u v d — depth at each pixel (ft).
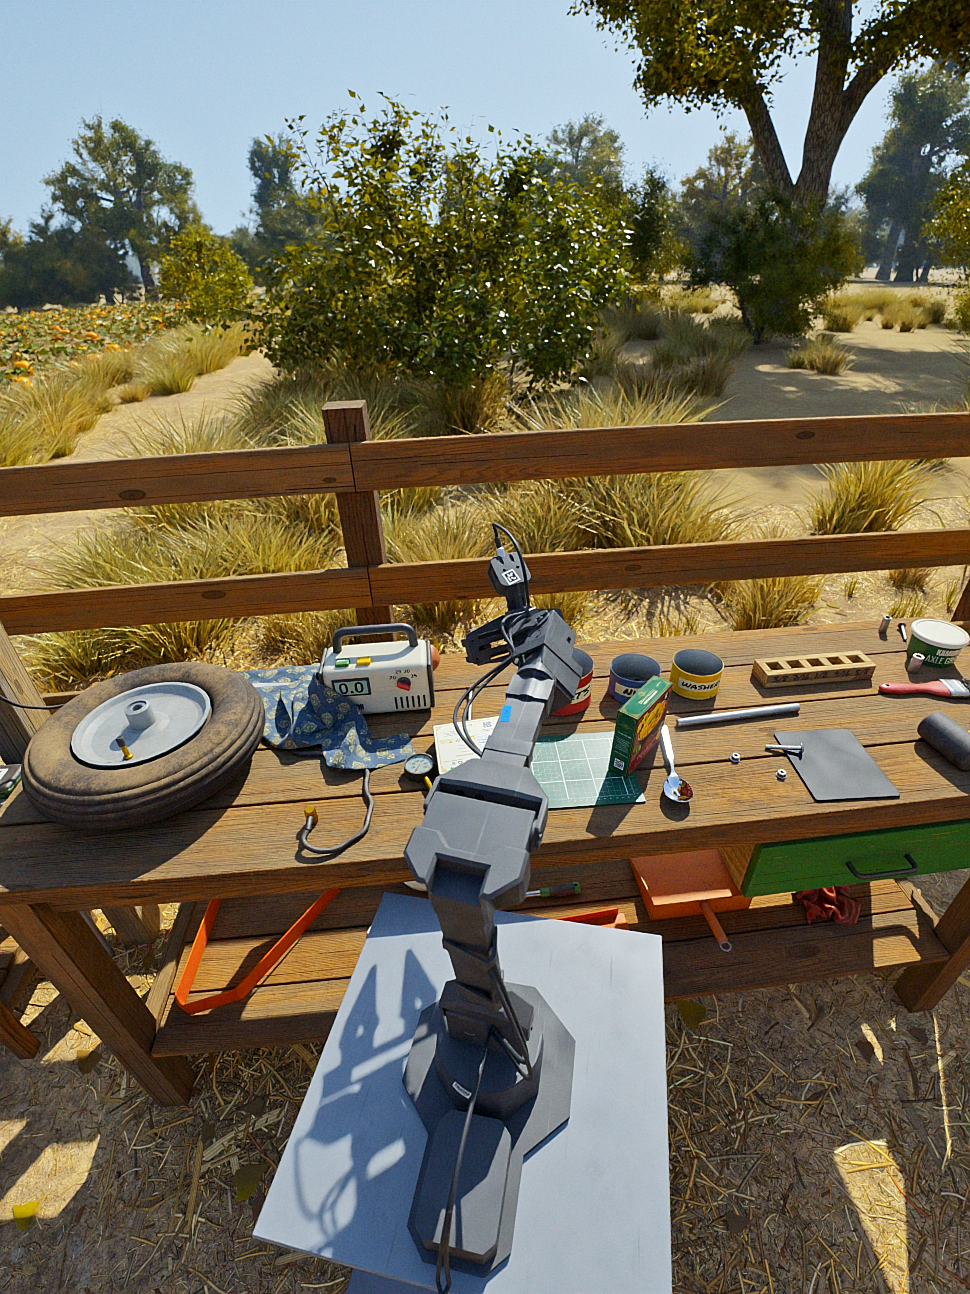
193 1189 4.010
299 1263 3.679
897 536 6.405
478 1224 1.849
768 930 4.586
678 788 3.262
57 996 5.165
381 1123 2.239
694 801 3.191
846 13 44.252
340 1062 2.424
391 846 3.009
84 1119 4.368
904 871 3.499
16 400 24.694
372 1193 2.058
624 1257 1.892
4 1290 3.545
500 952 2.808
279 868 2.917
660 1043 2.447
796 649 4.381
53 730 3.268
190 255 53.483
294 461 5.375
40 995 5.173
